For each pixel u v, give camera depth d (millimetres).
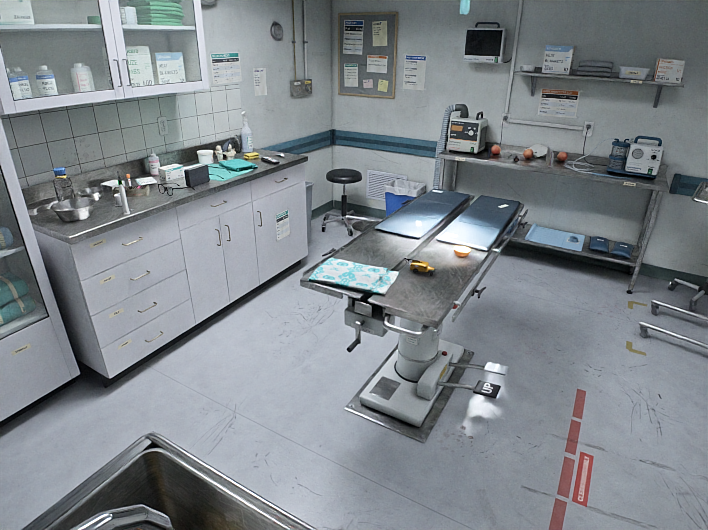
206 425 2151
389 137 4333
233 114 3399
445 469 1942
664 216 3414
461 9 1674
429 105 4036
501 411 2259
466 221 2276
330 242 4166
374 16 3952
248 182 2863
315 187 4628
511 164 3429
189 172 2524
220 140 3330
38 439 2030
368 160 4572
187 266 2581
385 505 1783
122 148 2675
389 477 1904
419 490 1846
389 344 2766
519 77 3570
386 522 1716
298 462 1968
